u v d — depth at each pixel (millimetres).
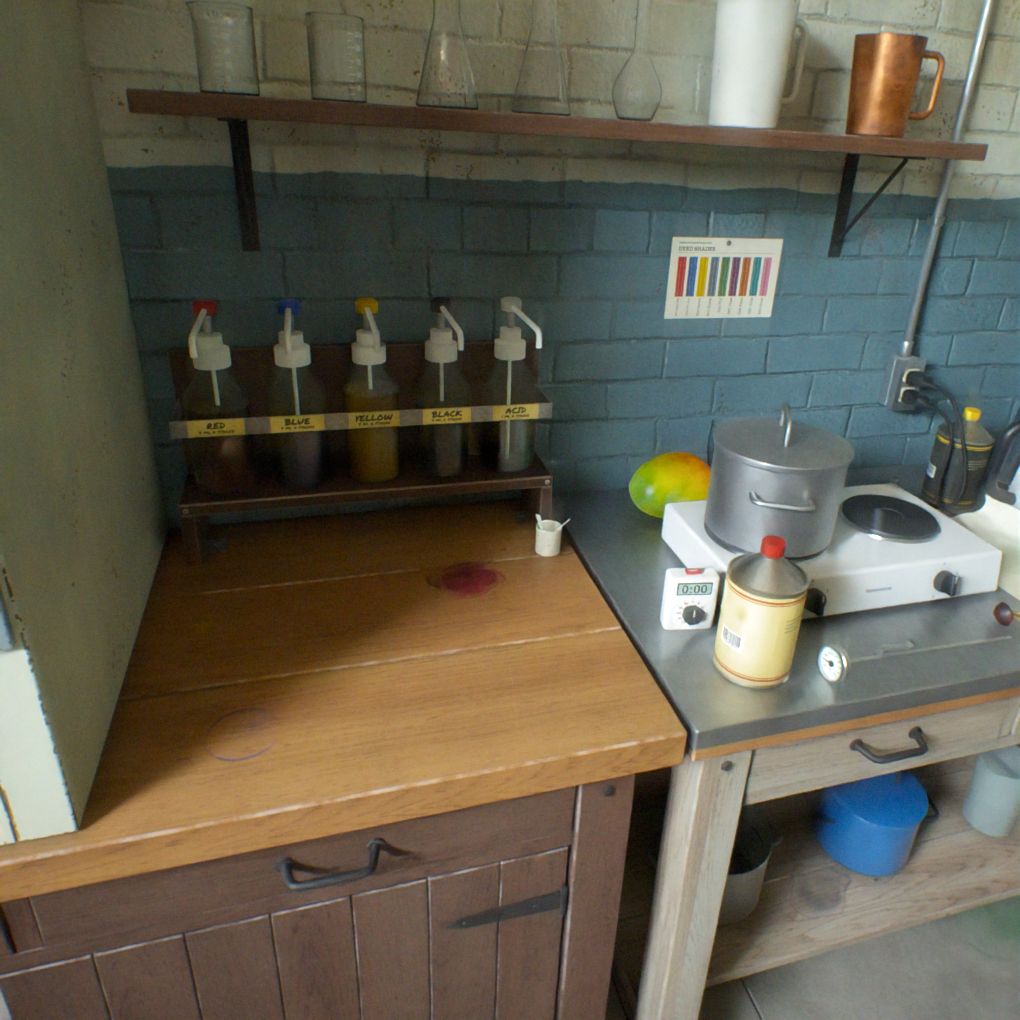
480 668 999
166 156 1066
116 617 927
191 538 1164
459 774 838
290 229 1149
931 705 1033
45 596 705
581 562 1253
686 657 1041
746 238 1371
